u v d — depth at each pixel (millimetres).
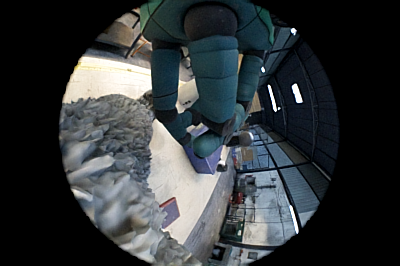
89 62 71
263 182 4267
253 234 1785
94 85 91
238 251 1347
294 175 3388
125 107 77
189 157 308
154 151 204
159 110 57
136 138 73
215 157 400
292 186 2865
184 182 269
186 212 236
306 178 2650
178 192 236
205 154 54
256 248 1175
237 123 64
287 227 1332
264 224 1976
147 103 155
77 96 65
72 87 53
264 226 1895
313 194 1678
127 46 614
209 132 59
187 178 287
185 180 276
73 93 57
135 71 175
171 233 159
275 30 1564
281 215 1929
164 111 57
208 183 405
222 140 60
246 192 4128
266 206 2732
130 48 662
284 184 3231
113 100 66
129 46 631
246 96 63
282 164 4827
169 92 51
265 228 1795
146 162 75
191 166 321
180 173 264
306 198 1794
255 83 56
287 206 2114
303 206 1608
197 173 344
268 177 4442
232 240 1851
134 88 175
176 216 185
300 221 1159
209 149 53
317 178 2122
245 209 2901
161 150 224
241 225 2100
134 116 88
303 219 1168
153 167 191
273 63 4503
